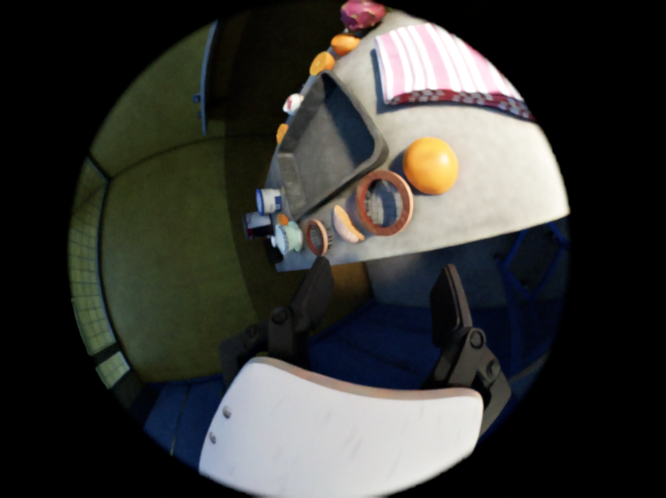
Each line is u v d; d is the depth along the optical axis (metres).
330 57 0.103
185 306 0.630
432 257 0.807
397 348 0.641
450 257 0.687
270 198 0.502
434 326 0.058
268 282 0.952
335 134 0.219
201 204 0.780
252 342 0.059
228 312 0.779
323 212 0.333
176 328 0.551
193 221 0.741
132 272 0.407
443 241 0.132
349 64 0.109
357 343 0.845
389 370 0.499
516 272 0.258
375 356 0.654
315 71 0.144
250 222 0.663
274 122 0.983
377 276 1.309
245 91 0.525
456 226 0.113
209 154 0.819
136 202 0.444
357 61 0.095
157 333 0.445
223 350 0.057
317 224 0.315
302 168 0.351
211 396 0.386
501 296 0.351
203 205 0.788
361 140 0.181
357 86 0.133
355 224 0.258
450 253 0.683
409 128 0.116
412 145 0.108
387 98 0.101
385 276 1.224
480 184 0.073
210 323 0.698
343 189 0.257
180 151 0.665
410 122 0.110
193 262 0.714
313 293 0.073
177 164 0.662
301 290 0.072
